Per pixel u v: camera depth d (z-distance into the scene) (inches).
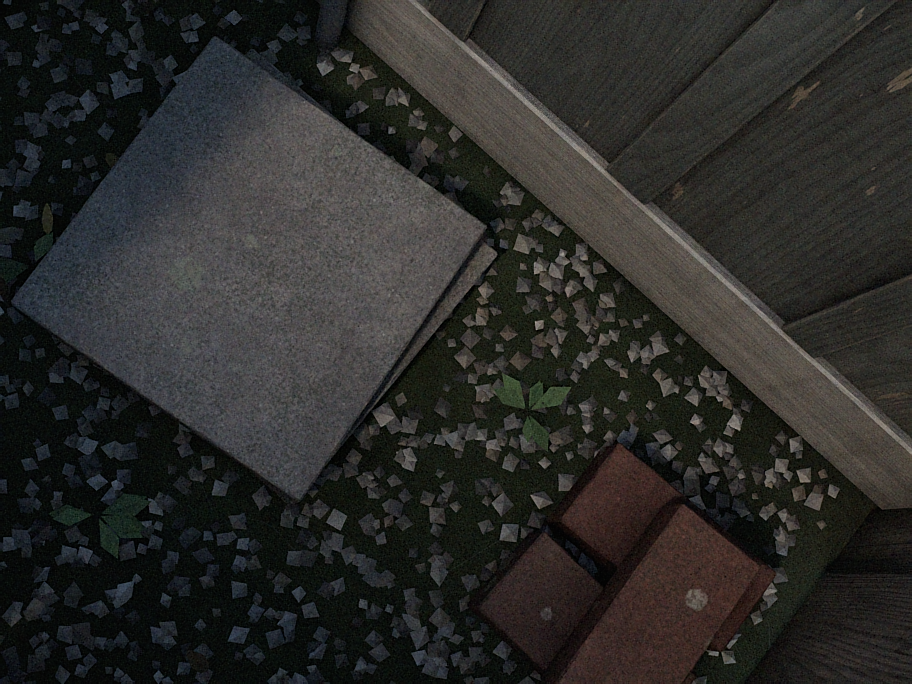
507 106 45.39
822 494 51.22
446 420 49.12
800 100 33.62
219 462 47.44
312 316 45.34
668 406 50.71
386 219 46.31
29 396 46.62
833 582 47.84
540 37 40.60
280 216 45.67
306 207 45.88
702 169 40.14
